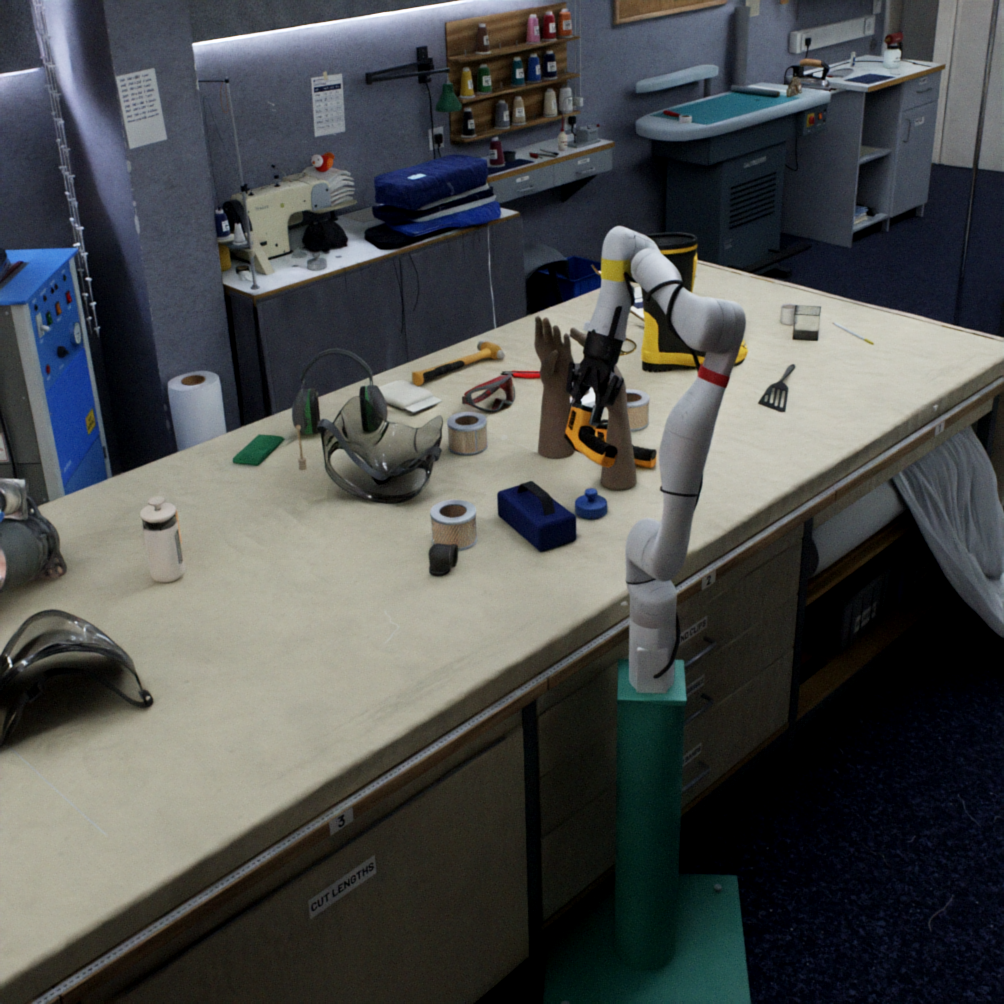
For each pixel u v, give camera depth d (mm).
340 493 3050
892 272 7019
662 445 2392
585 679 2662
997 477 3963
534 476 3098
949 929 2935
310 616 2583
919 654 3881
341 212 5361
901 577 3836
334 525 2913
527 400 3499
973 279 6877
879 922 2959
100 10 3982
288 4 4837
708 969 2839
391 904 2381
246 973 2153
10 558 2508
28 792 2138
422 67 5430
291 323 4600
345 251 4888
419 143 5558
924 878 3076
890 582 3870
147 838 2032
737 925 2947
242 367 4669
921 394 3454
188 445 4453
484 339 3913
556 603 2599
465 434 3201
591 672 2671
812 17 7390
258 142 4978
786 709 3372
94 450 4289
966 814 3265
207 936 2070
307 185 4854
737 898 3020
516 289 5377
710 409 2351
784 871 3110
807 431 3274
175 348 4484
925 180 7802
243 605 2627
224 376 4665
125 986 1992
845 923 2960
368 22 5189
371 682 2380
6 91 4233
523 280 5396
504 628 2525
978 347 3737
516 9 5741
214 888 2012
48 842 2031
